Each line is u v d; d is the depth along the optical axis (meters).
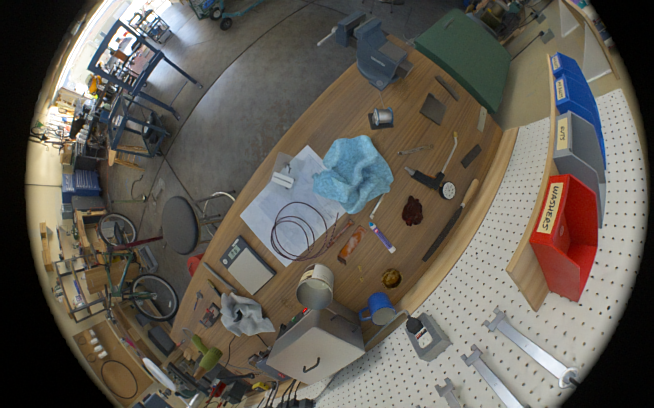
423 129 0.553
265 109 1.500
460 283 0.359
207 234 1.464
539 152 0.300
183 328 0.520
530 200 0.282
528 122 0.414
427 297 0.435
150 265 1.421
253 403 0.419
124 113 0.740
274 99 1.503
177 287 1.442
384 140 0.552
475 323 0.229
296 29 1.538
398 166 0.549
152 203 1.482
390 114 0.493
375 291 0.535
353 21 0.402
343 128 0.555
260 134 1.492
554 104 0.130
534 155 0.321
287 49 1.526
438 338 0.247
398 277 0.524
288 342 0.367
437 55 0.579
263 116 1.498
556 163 0.123
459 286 0.354
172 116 1.518
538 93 0.371
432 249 0.531
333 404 0.266
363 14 0.400
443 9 1.554
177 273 1.449
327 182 0.530
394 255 0.539
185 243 0.726
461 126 0.553
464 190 0.544
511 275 0.125
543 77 0.336
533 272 0.121
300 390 0.404
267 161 0.553
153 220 1.474
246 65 1.524
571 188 0.091
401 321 0.437
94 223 1.170
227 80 1.521
